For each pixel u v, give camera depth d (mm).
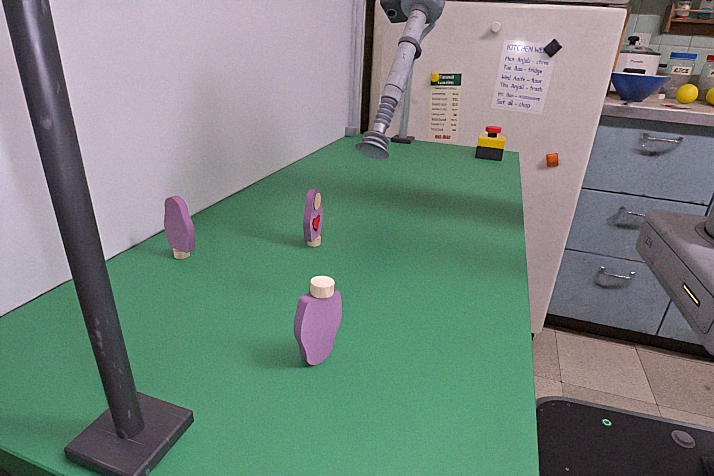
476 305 477
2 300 414
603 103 1205
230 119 728
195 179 668
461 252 598
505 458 299
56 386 338
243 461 287
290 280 508
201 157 672
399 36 1307
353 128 1274
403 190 839
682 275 554
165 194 610
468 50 1260
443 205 771
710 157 1291
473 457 298
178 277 501
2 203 399
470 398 350
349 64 1225
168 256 547
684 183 1342
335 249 589
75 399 327
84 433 286
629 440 931
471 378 371
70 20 430
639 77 1309
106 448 276
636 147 1349
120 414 275
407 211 735
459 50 1268
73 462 278
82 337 394
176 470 278
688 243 574
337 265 547
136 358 373
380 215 712
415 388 357
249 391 345
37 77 188
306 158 1028
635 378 1496
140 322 420
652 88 1332
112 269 510
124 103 515
